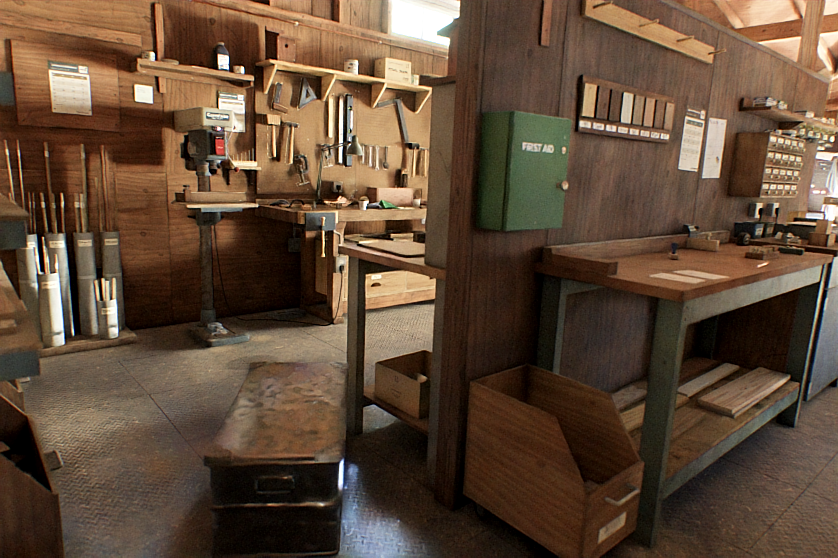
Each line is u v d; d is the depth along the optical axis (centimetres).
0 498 140.0
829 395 322.6
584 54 200.0
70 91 339.4
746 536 189.9
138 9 356.3
